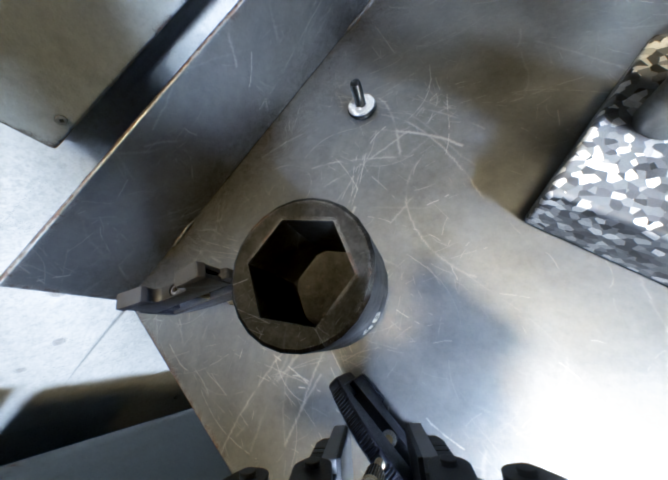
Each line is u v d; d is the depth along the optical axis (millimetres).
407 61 243
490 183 181
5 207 195
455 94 214
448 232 180
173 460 303
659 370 126
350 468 106
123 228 220
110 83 174
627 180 122
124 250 230
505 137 189
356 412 116
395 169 209
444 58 230
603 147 130
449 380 152
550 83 191
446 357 156
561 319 144
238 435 180
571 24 201
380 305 125
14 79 145
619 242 129
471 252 171
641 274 139
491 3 234
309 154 245
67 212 187
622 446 122
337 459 86
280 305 139
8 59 140
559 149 174
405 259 183
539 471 69
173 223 251
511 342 148
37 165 196
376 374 165
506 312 153
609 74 179
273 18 223
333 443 98
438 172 197
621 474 119
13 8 133
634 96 133
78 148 208
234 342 205
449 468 73
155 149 207
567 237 151
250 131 261
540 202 142
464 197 184
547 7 213
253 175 260
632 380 128
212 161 248
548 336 144
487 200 178
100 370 329
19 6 134
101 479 246
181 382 209
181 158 226
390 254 188
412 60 242
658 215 114
